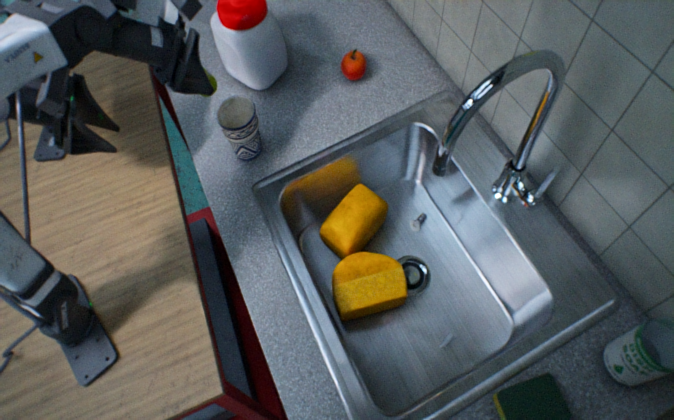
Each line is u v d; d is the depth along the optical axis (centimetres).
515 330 90.3
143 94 105.4
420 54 106.1
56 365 76.2
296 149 95.4
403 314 94.1
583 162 73.3
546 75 73.4
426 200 106.7
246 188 91.6
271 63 98.4
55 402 73.3
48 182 95.0
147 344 76.8
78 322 74.4
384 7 115.0
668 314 69.2
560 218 83.3
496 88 54.2
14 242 59.6
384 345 91.3
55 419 72.1
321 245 103.1
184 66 72.0
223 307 149.2
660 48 54.0
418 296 95.7
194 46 72.5
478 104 55.1
